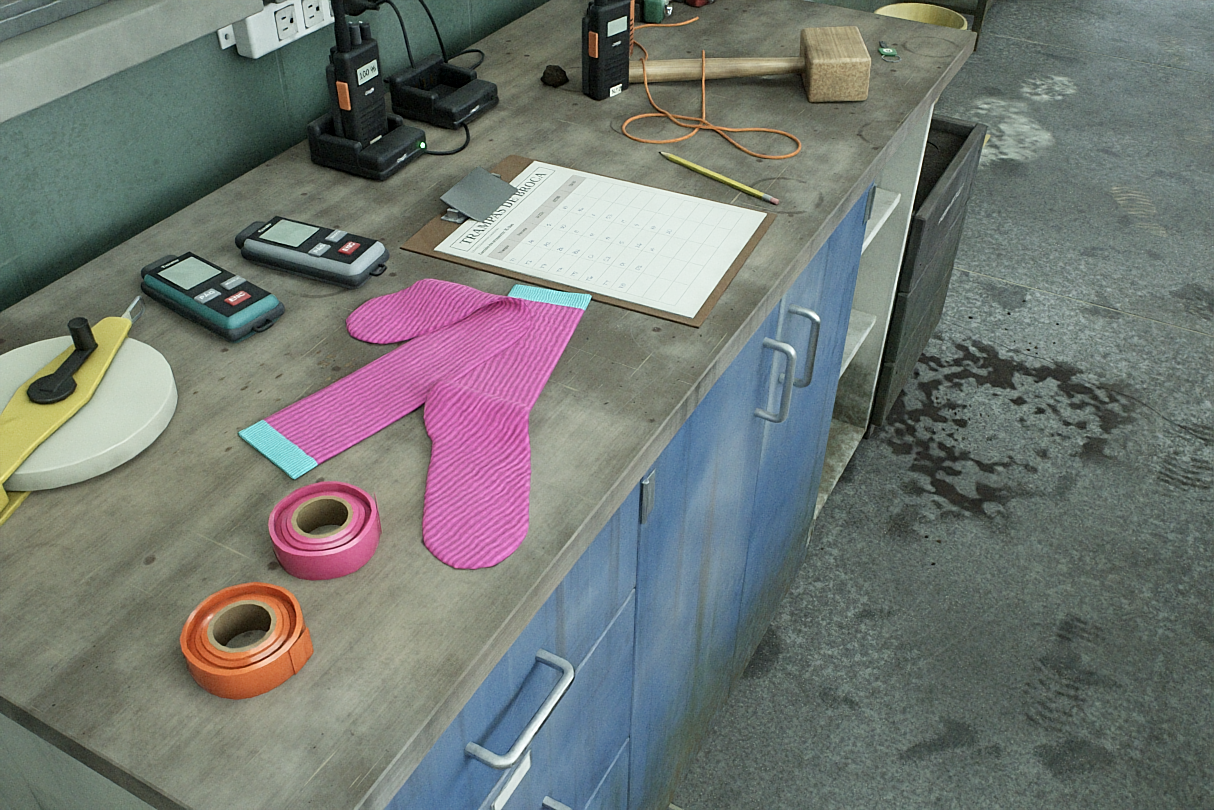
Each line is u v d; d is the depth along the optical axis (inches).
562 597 34.04
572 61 58.36
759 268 42.40
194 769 25.20
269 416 34.83
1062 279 105.34
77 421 33.24
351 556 29.53
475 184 46.07
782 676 68.73
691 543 45.41
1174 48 152.44
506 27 62.14
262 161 53.48
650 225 44.53
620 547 37.48
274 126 53.45
